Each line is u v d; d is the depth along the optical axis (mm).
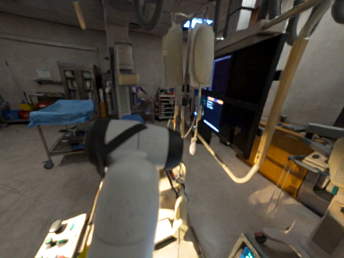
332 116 1986
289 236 1384
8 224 1597
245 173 2540
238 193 2079
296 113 2358
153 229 226
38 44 4234
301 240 1343
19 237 1475
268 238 1378
